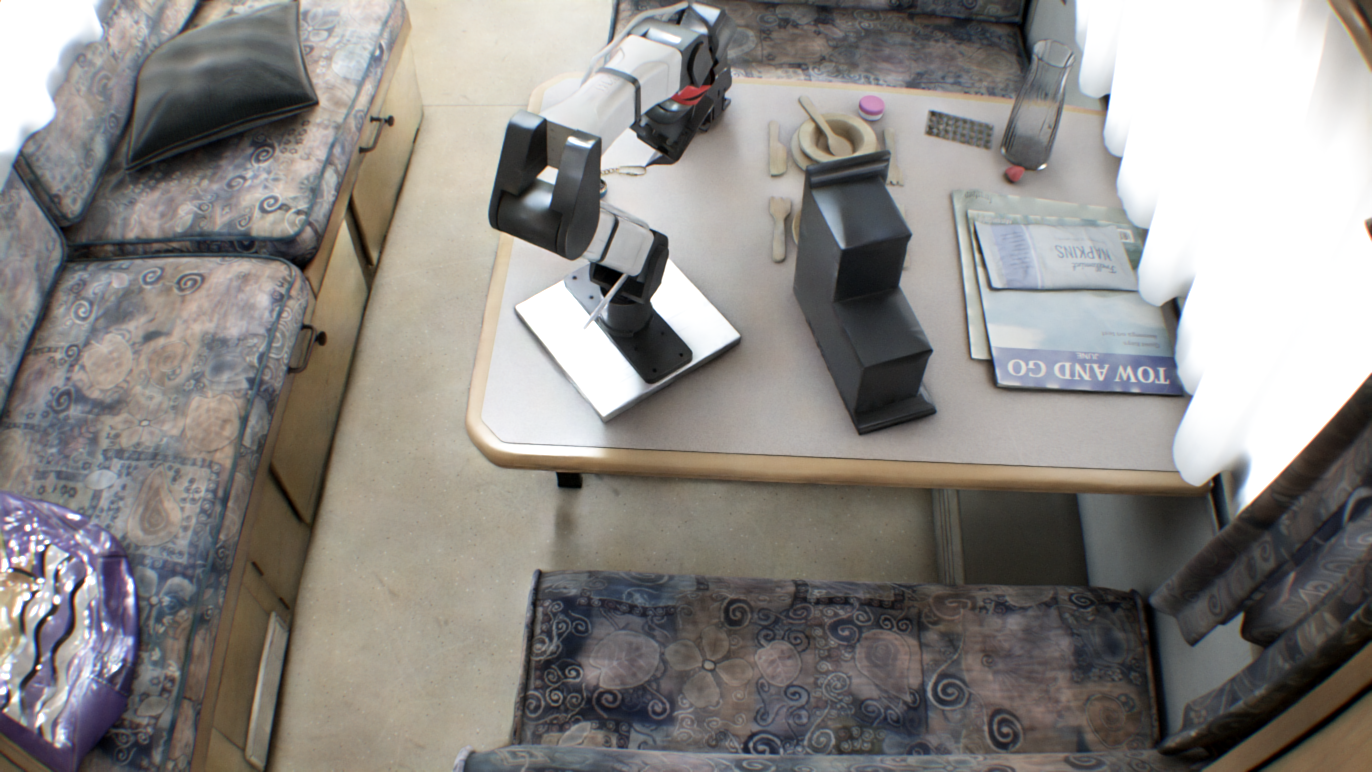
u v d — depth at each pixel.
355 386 2.174
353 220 2.148
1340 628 0.723
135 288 1.719
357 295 2.162
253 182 1.857
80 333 1.662
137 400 1.600
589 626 1.442
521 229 1.010
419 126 2.592
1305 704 0.507
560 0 2.897
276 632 1.748
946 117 1.616
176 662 1.382
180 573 1.441
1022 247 1.437
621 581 1.489
